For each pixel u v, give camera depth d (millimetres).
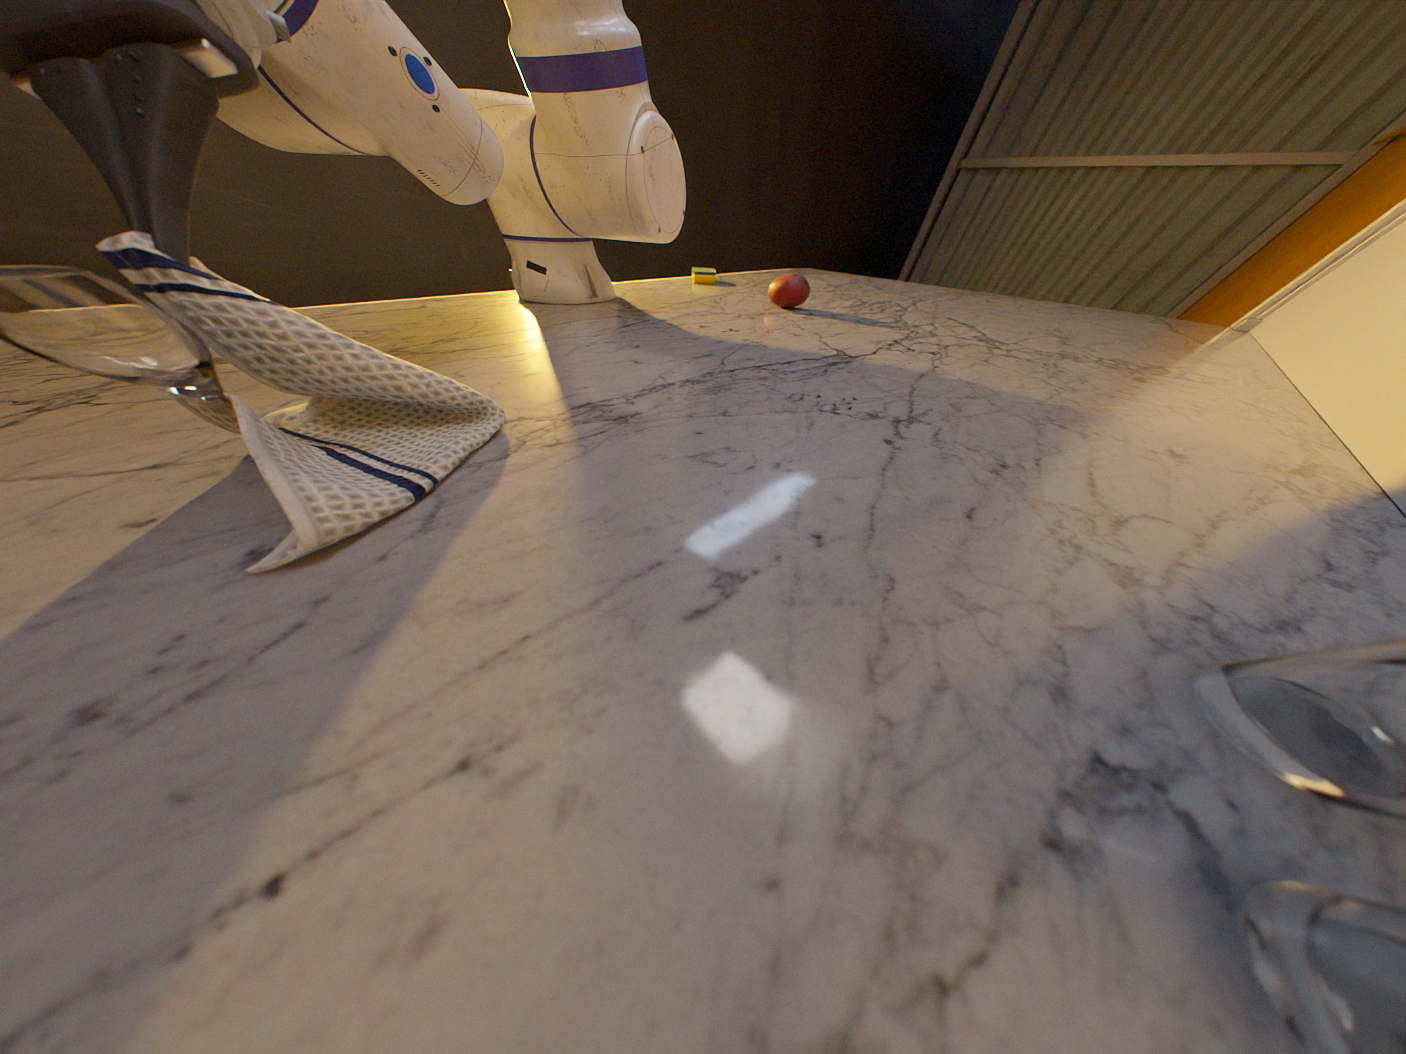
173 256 170
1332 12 1141
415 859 98
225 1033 77
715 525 208
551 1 330
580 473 241
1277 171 1362
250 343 192
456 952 86
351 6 221
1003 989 86
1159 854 106
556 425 291
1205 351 591
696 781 114
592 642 149
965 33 2209
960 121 2765
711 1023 80
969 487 251
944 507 231
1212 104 1358
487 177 327
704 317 609
